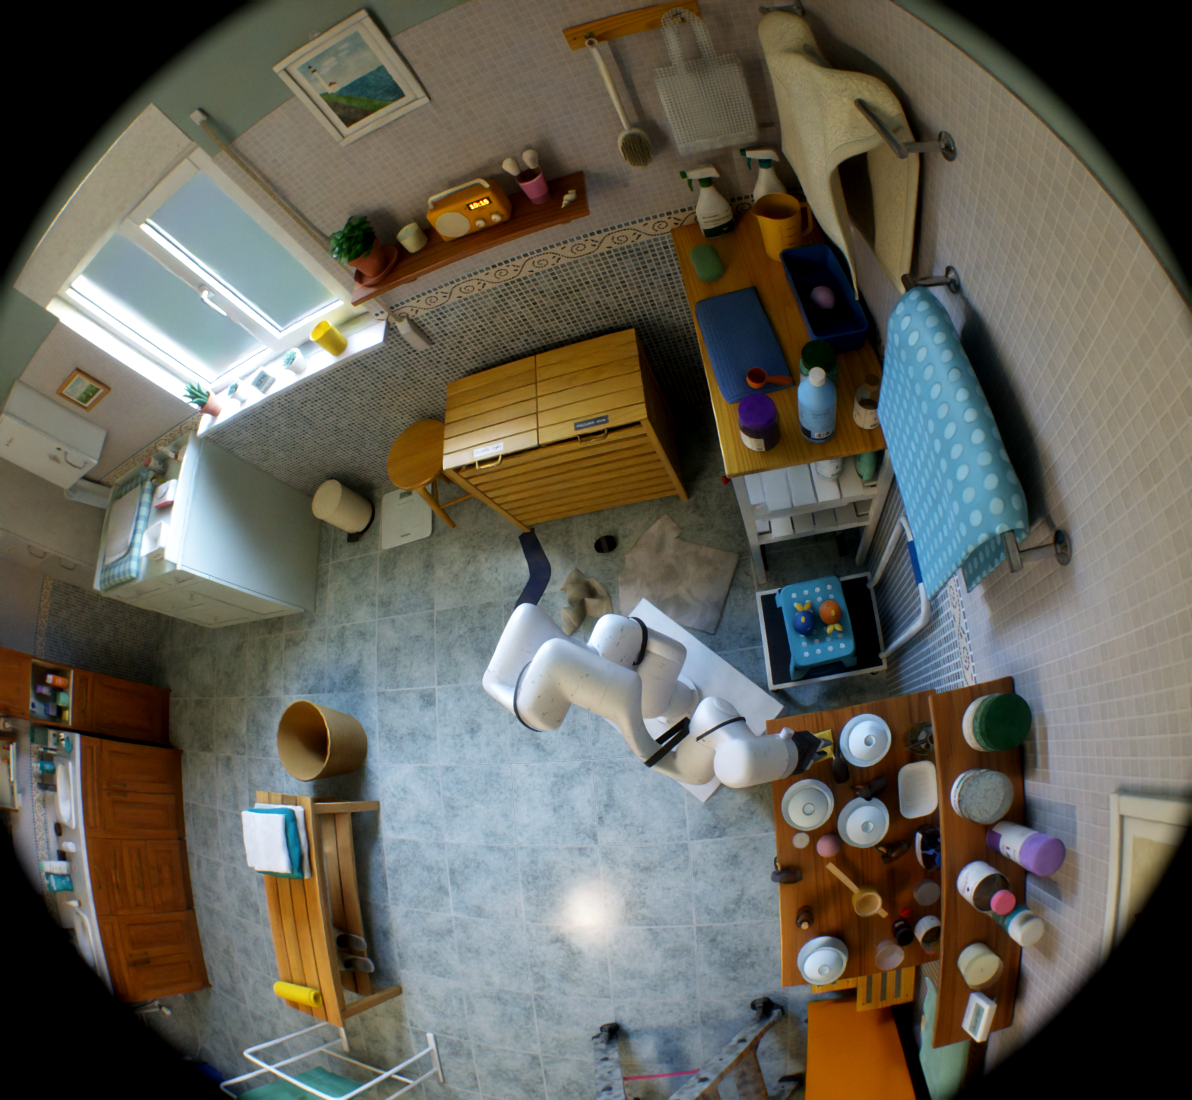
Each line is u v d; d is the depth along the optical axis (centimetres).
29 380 147.1
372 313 171.6
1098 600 43.3
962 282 61.4
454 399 199.0
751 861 181.1
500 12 81.1
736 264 138.5
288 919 181.7
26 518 200.4
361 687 255.3
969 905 61.1
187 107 81.4
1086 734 45.9
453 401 198.8
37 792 201.7
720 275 136.5
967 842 64.8
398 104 100.3
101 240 113.6
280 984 167.4
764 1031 140.2
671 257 161.7
